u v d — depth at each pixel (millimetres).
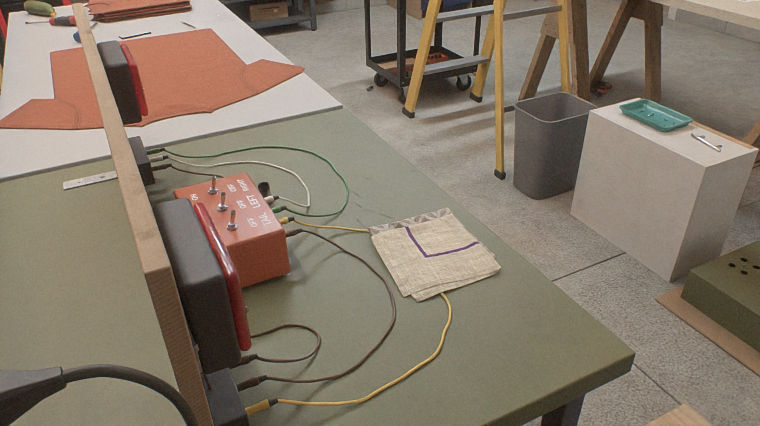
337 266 888
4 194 1086
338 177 1115
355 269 881
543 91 3567
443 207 1020
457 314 795
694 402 1631
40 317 806
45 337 773
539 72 3311
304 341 758
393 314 793
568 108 2556
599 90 3519
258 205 877
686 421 645
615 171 2151
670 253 2023
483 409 664
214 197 899
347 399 680
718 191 1916
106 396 690
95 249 936
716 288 1846
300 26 4858
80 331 781
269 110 1390
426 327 775
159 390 332
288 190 1078
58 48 1834
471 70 3485
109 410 673
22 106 1427
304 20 4659
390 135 3094
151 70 1630
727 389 1666
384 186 1084
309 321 789
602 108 2201
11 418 288
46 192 1089
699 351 1789
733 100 3399
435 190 1068
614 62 3979
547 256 2200
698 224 1959
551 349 738
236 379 708
